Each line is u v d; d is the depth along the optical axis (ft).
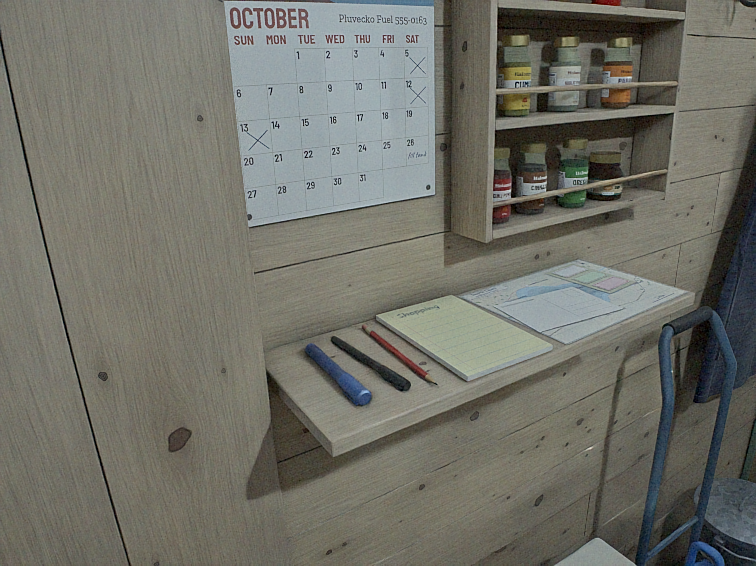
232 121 1.650
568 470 3.831
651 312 2.495
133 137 1.518
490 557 3.618
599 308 2.530
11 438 1.553
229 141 1.662
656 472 3.527
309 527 2.694
